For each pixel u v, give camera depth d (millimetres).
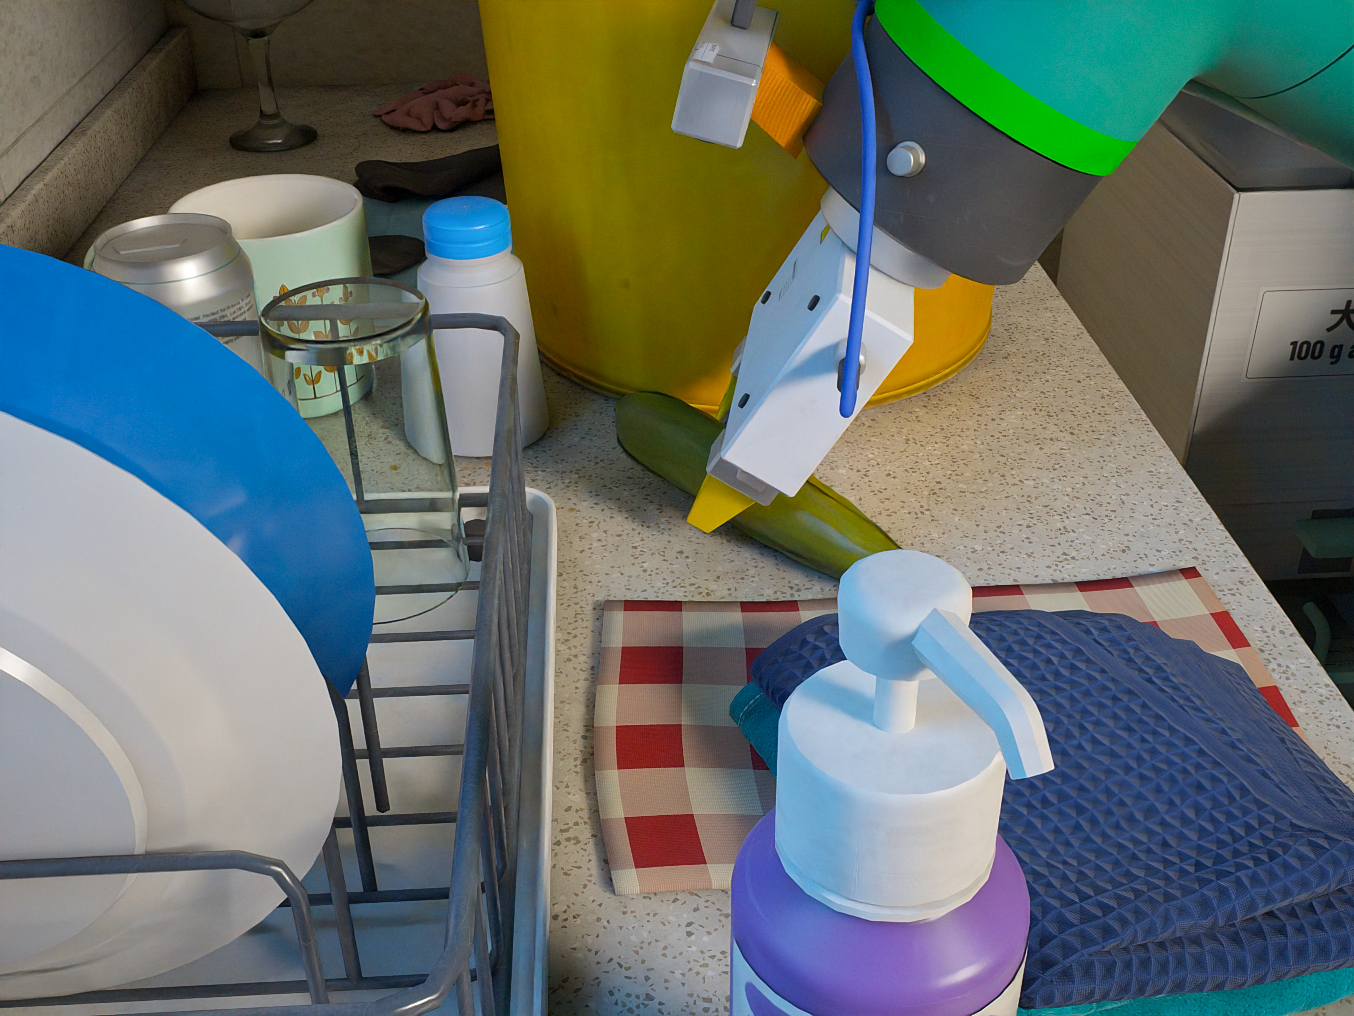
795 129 525
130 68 1074
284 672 317
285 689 320
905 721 268
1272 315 978
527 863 450
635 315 687
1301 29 460
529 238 721
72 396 338
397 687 500
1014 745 228
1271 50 469
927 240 501
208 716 314
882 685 265
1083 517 624
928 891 267
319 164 1032
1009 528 617
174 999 408
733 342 679
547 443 684
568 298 711
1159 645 487
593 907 440
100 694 300
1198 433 1024
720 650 543
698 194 639
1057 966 365
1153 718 445
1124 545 605
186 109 1150
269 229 746
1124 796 418
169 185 998
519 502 536
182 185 998
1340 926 392
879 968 271
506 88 683
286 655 315
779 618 559
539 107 661
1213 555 598
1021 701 229
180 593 299
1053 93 466
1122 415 701
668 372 697
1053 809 414
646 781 483
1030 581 584
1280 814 413
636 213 655
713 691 523
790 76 519
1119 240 1142
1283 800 418
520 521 540
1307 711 514
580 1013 407
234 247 603
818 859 270
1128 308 1129
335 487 372
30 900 332
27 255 328
